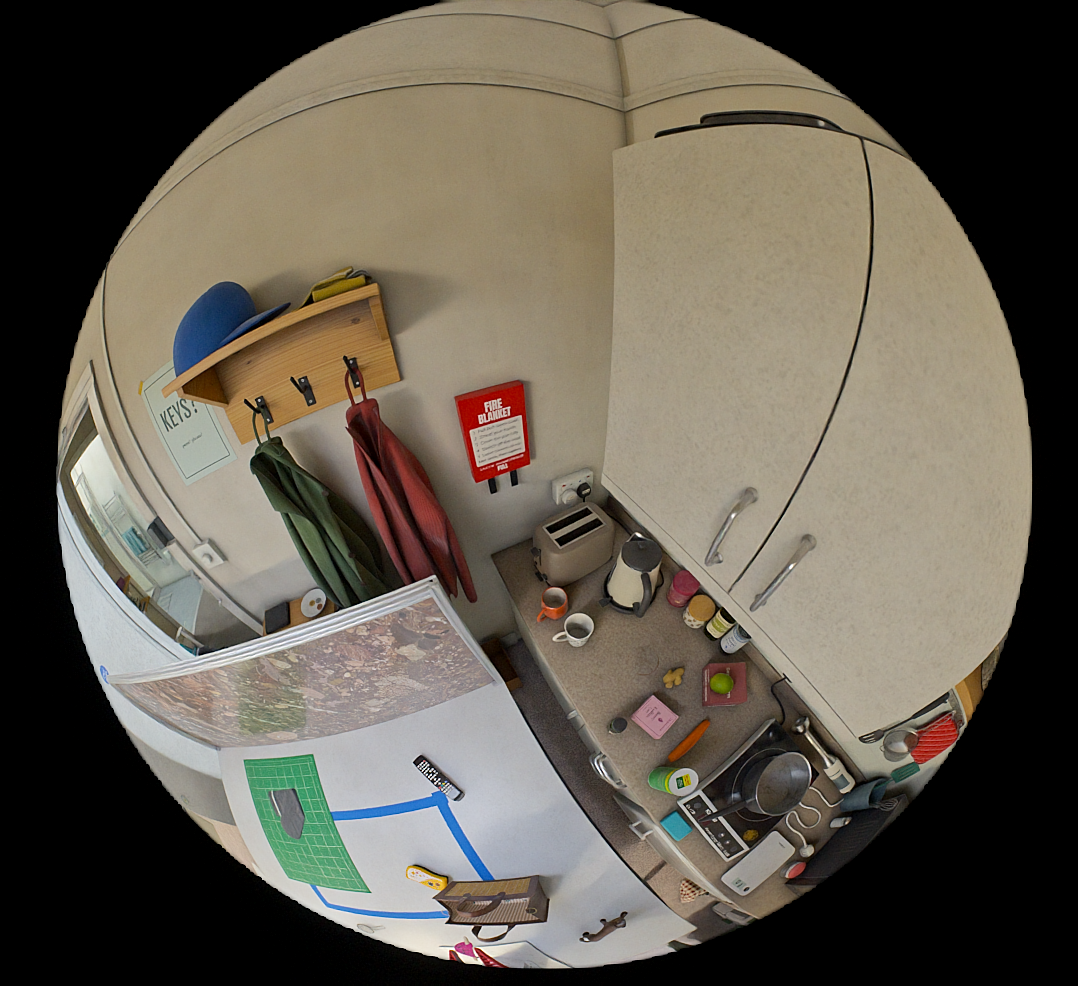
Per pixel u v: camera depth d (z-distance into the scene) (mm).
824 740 402
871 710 149
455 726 755
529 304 651
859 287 123
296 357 448
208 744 344
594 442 1024
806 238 142
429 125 288
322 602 758
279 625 663
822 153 67
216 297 216
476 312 607
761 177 138
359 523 726
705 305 283
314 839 280
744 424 299
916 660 106
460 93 249
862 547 189
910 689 101
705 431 358
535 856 406
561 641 809
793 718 509
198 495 438
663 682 699
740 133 116
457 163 375
